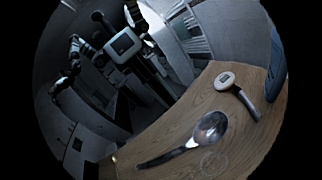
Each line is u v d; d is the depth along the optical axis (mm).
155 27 1006
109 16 1146
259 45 204
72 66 191
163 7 743
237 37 380
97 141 918
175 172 104
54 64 489
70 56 186
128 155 209
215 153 96
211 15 434
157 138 224
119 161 192
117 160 199
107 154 710
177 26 796
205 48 768
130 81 1505
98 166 171
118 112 1679
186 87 1597
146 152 195
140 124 1566
